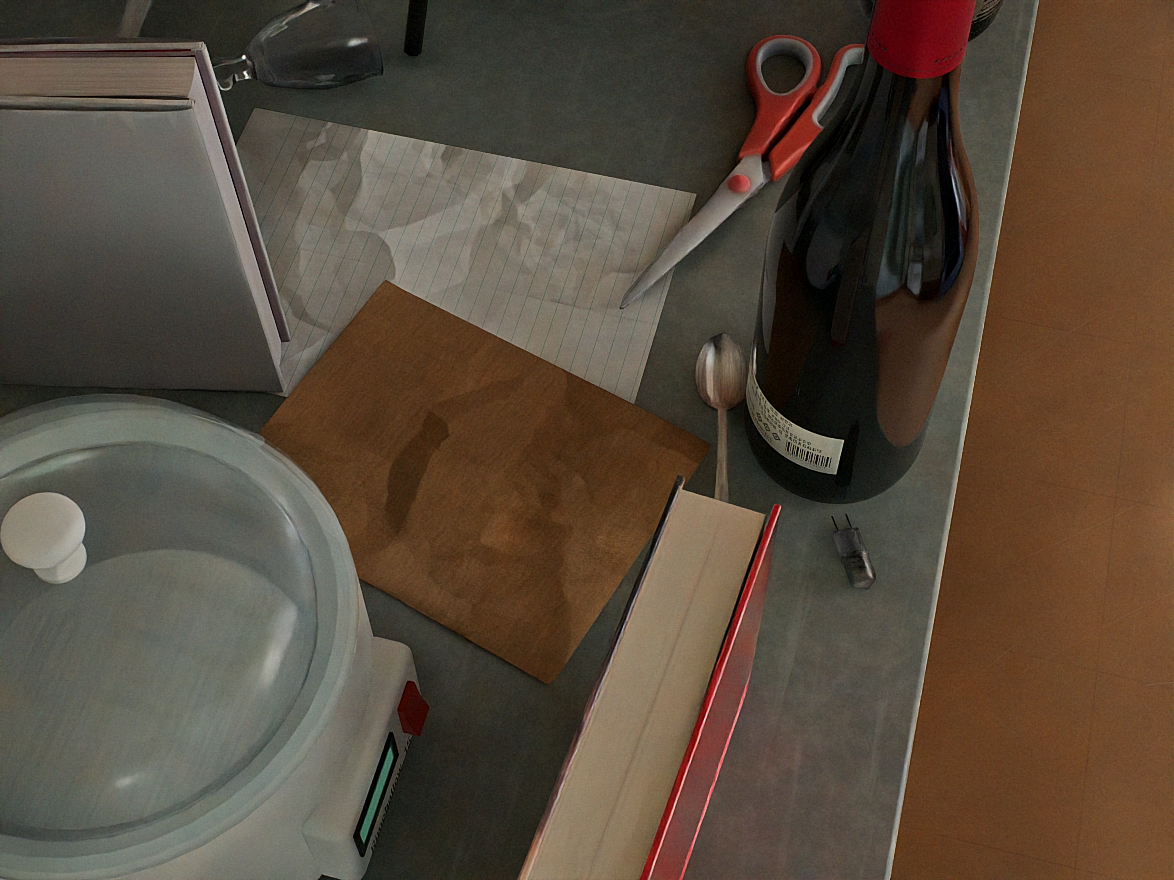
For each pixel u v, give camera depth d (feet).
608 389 2.554
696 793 1.927
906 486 2.460
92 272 2.302
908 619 2.344
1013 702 5.302
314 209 2.750
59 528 1.718
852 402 2.197
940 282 2.024
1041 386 5.947
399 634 2.339
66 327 2.425
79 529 1.729
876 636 2.330
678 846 1.901
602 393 2.542
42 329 2.433
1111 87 6.718
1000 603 5.489
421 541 2.413
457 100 2.881
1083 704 5.296
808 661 2.311
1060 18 6.928
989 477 5.747
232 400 2.552
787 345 2.171
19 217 2.203
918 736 5.244
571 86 2.896
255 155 2.815
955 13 1.735
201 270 2.288
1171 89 6.709
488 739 2.254
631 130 2.840
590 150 2.817
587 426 2.512
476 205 2.751
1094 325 6.088
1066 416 5.878
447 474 2.473
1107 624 5.445
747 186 2.728
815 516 2.434
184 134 2.049
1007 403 5.909
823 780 2.219
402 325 2.615
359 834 1.973
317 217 2.741
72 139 2.061
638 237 2.712
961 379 2.561
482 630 2.333
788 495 2.453
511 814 2.198
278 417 2.529
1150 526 5.638
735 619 1.794
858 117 1.892
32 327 2.430
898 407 2.223
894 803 2.201
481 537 2.416
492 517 2.434
